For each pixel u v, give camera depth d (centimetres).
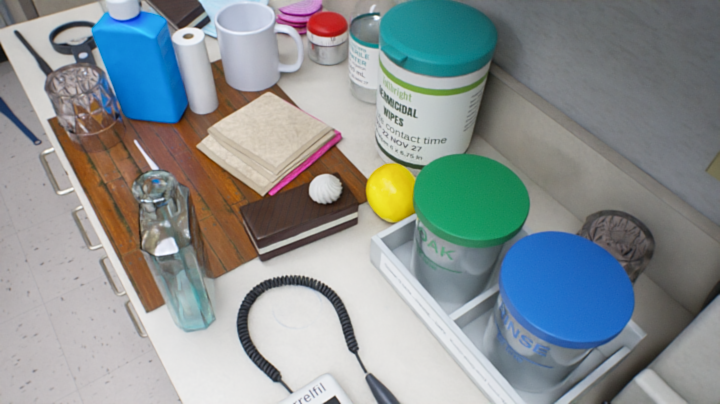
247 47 74.4
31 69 82.2
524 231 56.8
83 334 152.3
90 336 152.0
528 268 46.2
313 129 72.7
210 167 70.1
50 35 85.6
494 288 55.1
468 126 66.4
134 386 143.5
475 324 56.6
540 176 69.4
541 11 60.9
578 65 60.0
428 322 55.7
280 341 55.5
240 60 75.9
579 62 59.7
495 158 73.4
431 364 54.5
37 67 82.6
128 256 61.1
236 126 72.6
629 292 45.0
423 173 52.8
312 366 54.0
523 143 69.4
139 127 74.4
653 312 59.1
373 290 59.7
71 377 144.4
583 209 65.7
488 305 56.3
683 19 48.6
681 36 49.4
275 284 58.9
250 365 53.8
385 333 56.5
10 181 187.2
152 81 69.5
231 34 73.0
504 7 65.1
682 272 57.8
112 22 64.4
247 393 52.0
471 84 60.4
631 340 50.7
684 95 51.5
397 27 60.3
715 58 47.8
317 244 63.4
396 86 61.5
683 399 42.8
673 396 42.8
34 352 148.5
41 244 171.0
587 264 46.7
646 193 57.3
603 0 54.2
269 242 59.2
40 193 184.2
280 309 57.8
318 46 82.7
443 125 63.7
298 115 74.5
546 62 63.5
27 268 165.3
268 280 59.2
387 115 65.9
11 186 185.7
